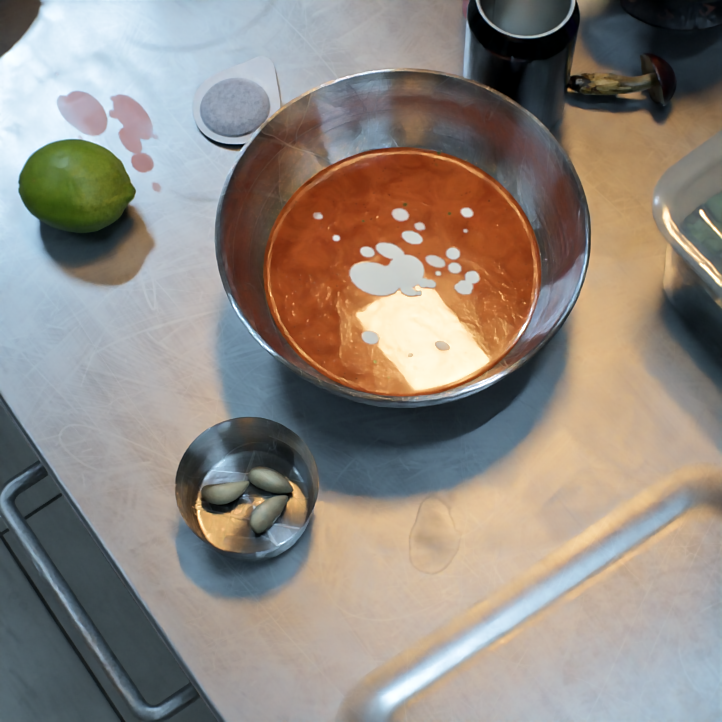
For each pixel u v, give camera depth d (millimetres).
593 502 945
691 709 829
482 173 996
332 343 955
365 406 971
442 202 989
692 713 828
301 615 923
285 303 965
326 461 958
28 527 1058
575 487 949
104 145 1044
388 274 970
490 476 953
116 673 1017
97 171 977
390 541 939
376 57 1065
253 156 953
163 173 1035
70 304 1001
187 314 997
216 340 990
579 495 947
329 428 966
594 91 1034
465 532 940
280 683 908
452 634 850
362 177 997
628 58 1062
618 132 1040
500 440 961
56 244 1017
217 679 910
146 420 971
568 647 843
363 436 964
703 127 1040
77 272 1009
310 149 989
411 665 844
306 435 965
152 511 949
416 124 995
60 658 1802
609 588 854
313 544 939
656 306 993
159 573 934
